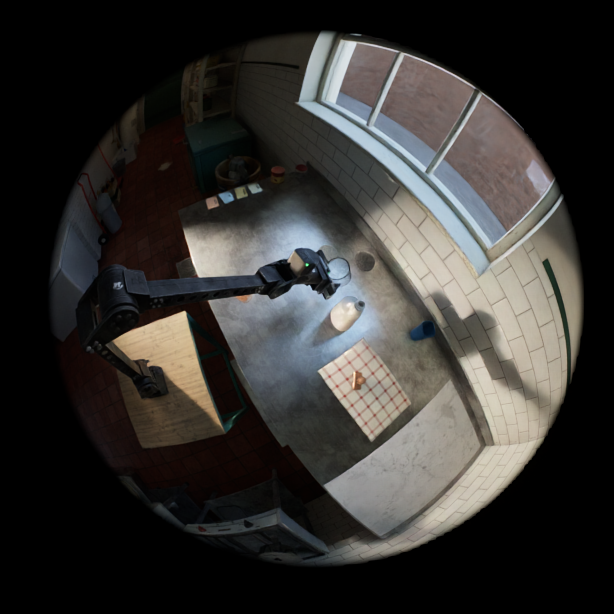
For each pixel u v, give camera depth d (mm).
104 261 1524
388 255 924
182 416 577
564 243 231
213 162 1338
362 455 642
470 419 752
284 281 567
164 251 1719
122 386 544
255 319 764
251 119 1364
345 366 759
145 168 2108
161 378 588
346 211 1025
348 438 661
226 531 423
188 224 856
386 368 783
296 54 566
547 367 371
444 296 762
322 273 655
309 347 763
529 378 460
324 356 761
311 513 986
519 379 511
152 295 270
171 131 2580
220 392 1411
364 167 798
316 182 1096
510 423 555
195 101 1560
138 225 1760
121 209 1789
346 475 600
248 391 711
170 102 2367
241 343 723
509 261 461
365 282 906
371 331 829
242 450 1273
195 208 896
